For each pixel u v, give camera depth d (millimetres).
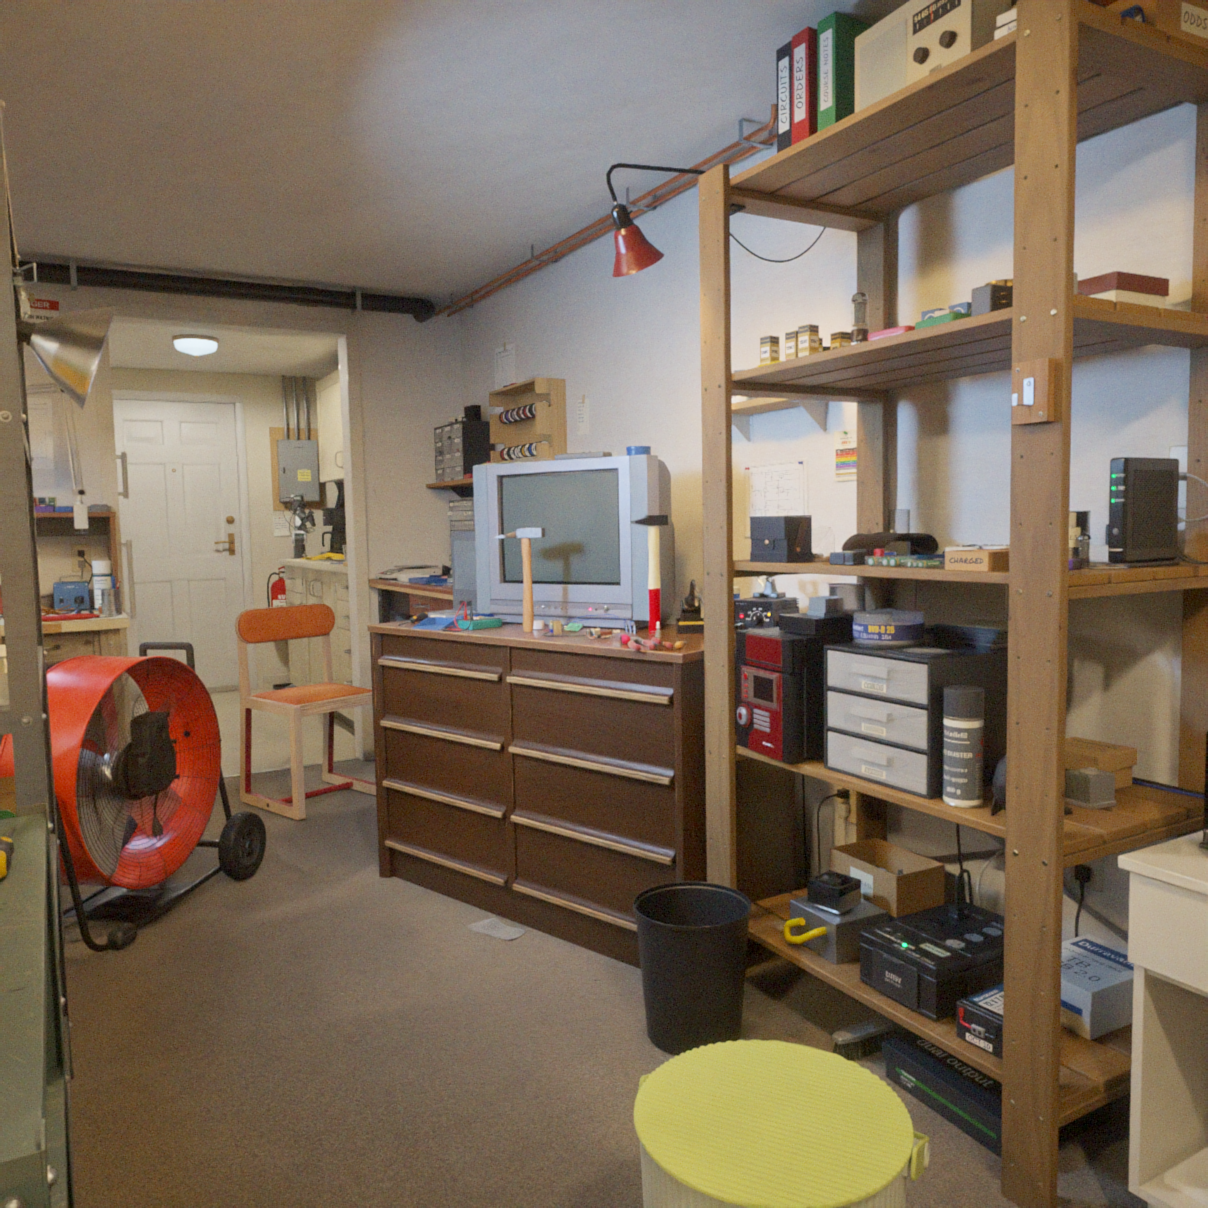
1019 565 1486
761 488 2804
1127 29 1427
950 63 1567
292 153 2741
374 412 4542
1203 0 1528
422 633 2836
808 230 2574
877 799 2420
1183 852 1431
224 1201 1605
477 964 2452
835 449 2525
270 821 3689
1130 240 1823
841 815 2559
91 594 4012
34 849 1087
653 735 2309
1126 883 1903
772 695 2008
